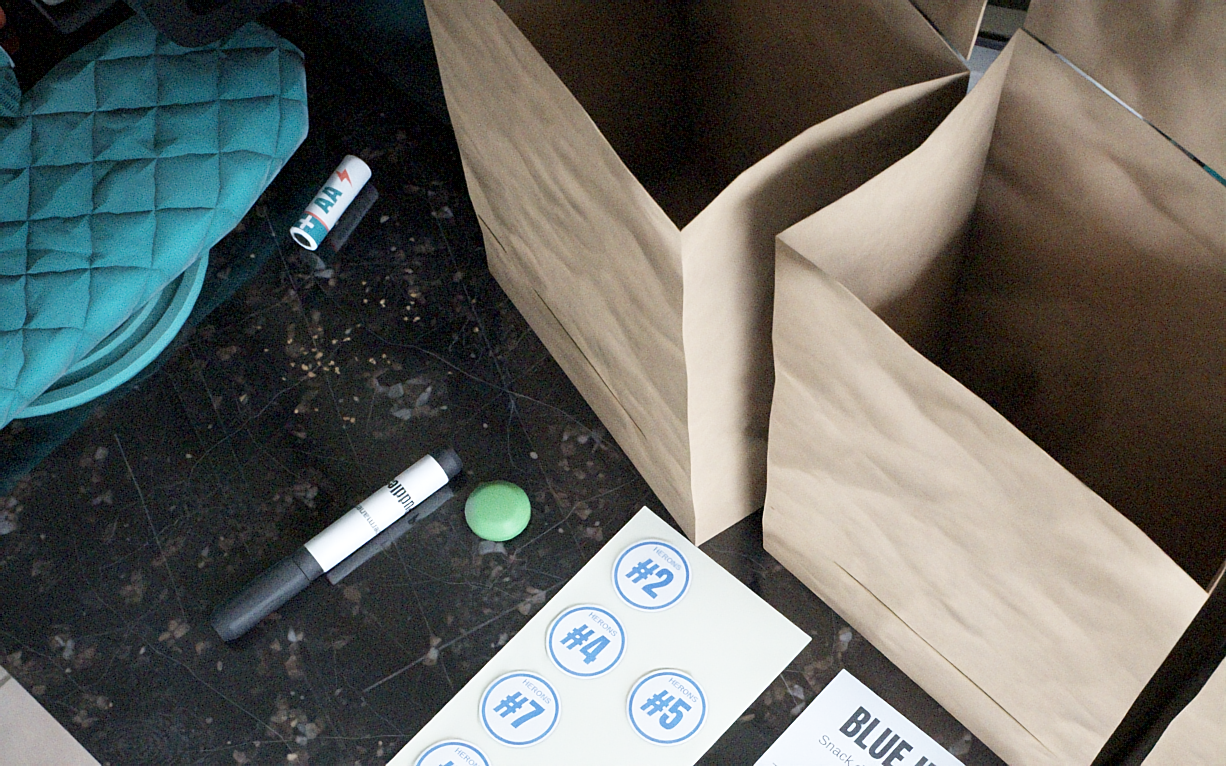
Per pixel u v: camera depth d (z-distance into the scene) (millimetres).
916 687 745
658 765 734
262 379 795
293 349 799
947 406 535
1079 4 534
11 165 796
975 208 651
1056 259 639
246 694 747
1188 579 500
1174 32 514
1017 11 654
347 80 845
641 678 746
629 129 770
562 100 563
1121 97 548
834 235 558
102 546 770
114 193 791
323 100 841
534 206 669
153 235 784
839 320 547
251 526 772
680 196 822
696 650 750
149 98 807
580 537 768
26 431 788
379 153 832
